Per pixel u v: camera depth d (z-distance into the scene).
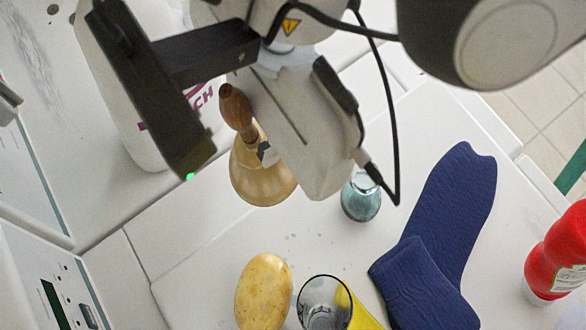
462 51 0.260
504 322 0.609
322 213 0.674
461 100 0.770
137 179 0.725
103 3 0.365
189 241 0.684
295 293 0.630
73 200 0.713
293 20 0.351
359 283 0.634
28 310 0.484
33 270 0.535
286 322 0.616
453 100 0.745
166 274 0.644
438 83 0.758
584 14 0.255
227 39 0.375
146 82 0.340
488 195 0.672
